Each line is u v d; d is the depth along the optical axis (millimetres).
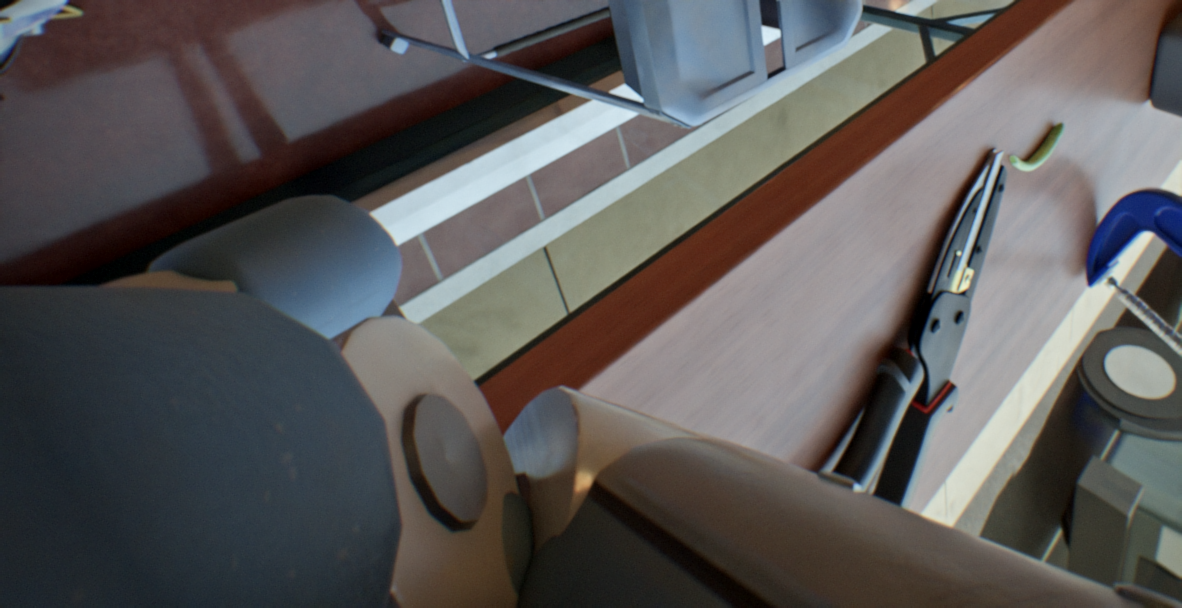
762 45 718
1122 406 4464
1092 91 542
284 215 83
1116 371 4682
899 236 379
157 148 994
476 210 1212
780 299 315
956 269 419
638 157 1439
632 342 257
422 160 1127
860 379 387
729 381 303
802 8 753
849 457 376
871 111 380
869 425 381
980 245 439
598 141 1359
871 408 386
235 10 1019
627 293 280
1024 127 464
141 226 1002
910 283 402
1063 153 529
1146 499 3962
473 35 1277
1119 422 4423
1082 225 607
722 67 689
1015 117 450
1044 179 514
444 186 1098
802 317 331
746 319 301
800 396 347
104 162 957
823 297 340
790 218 308
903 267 391
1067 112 514
